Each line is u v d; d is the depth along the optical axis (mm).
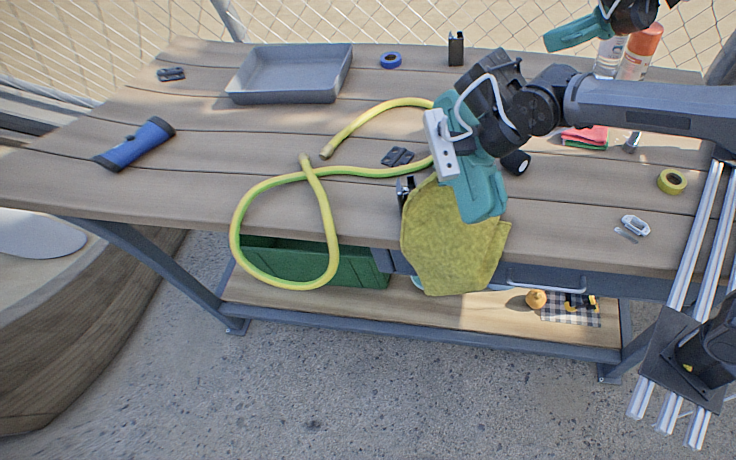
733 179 787
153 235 1597
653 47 783
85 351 1405
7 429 1328
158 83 1015
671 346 595
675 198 785
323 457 1315
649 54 797
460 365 1473
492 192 544
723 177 817
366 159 848
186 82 1020
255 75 1020
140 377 1452
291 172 831
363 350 1506
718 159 811
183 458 1306
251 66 1009
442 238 699
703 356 522
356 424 1371
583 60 1036
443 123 450
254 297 1384
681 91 330
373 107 937
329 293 1389
